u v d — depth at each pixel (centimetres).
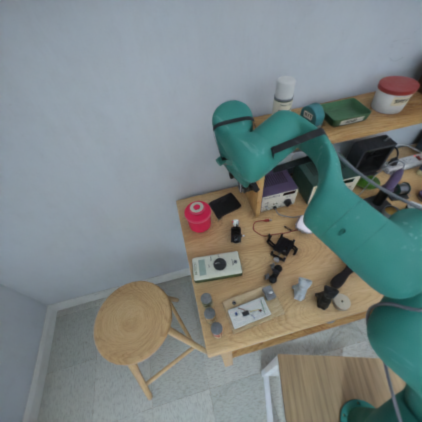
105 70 63.9
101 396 131.5
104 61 62.4
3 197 86.1
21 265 117.7
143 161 88.9
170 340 145.1
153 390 131.0
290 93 66.6
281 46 70.1
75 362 142.1
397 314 34.3
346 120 75.2
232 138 41.2
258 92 79.2
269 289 77.4
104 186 93.3
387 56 81.0
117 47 60.8
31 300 142.7
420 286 29.3
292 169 112.6
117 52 61.6
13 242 104.4
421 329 32.3
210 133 86.8
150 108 74.5
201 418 122.7
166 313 98.9
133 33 59.5
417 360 30.6
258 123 81.4
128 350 91.7
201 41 64.2
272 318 74.0
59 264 124.7
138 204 105.4
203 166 97.9
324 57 75.7
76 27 56.3
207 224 92.4
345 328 142.1
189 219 88.8
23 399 124.4
